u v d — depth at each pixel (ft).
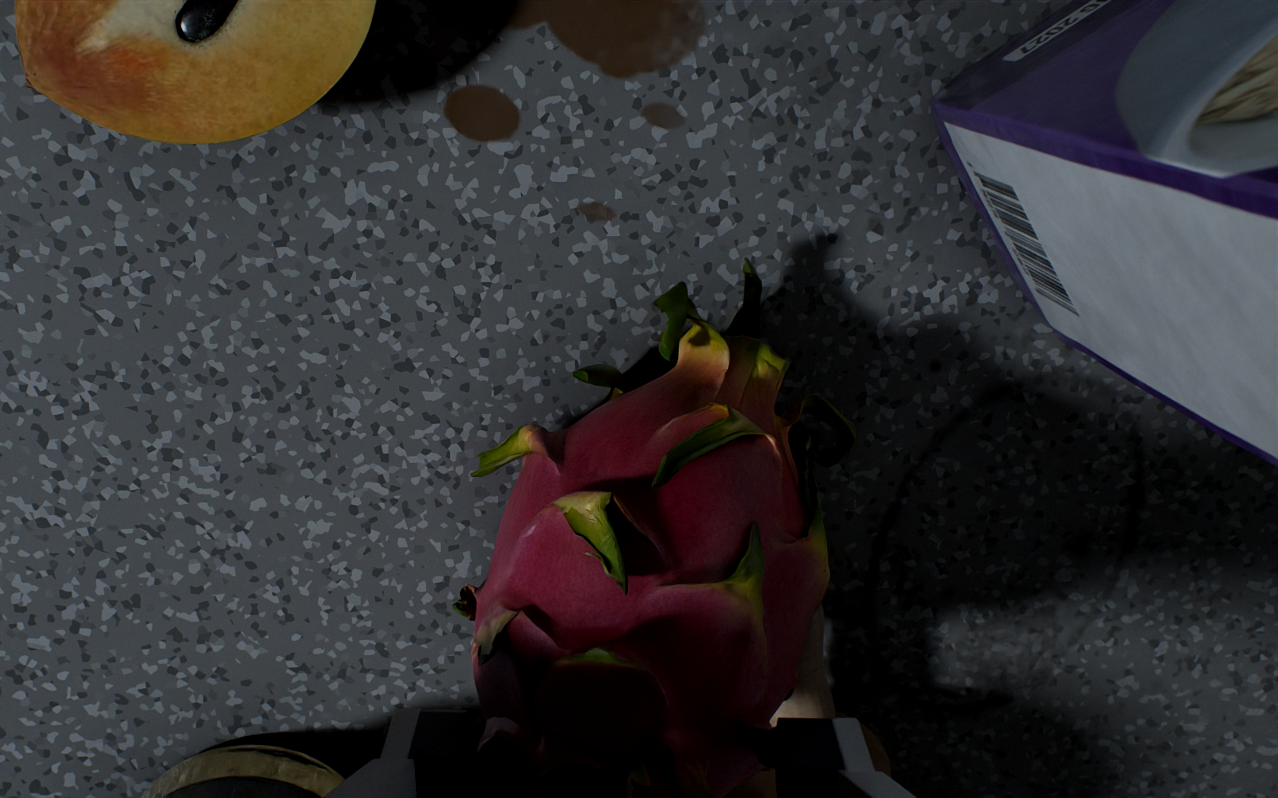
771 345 0.950
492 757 0.778
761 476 0.801
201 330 0.926
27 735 1.049
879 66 0.877
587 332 0.939
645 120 0.882
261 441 0.961
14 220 0.891
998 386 0.971
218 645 1.027
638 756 0.731
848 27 0.866
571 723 0.733
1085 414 0.983
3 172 0.878
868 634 1.050
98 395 0.941
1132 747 1.101
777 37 0.866
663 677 0.736
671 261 0.922
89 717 1.046
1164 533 1.025
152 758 1.064
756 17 0.861
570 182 0.896
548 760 0.725
